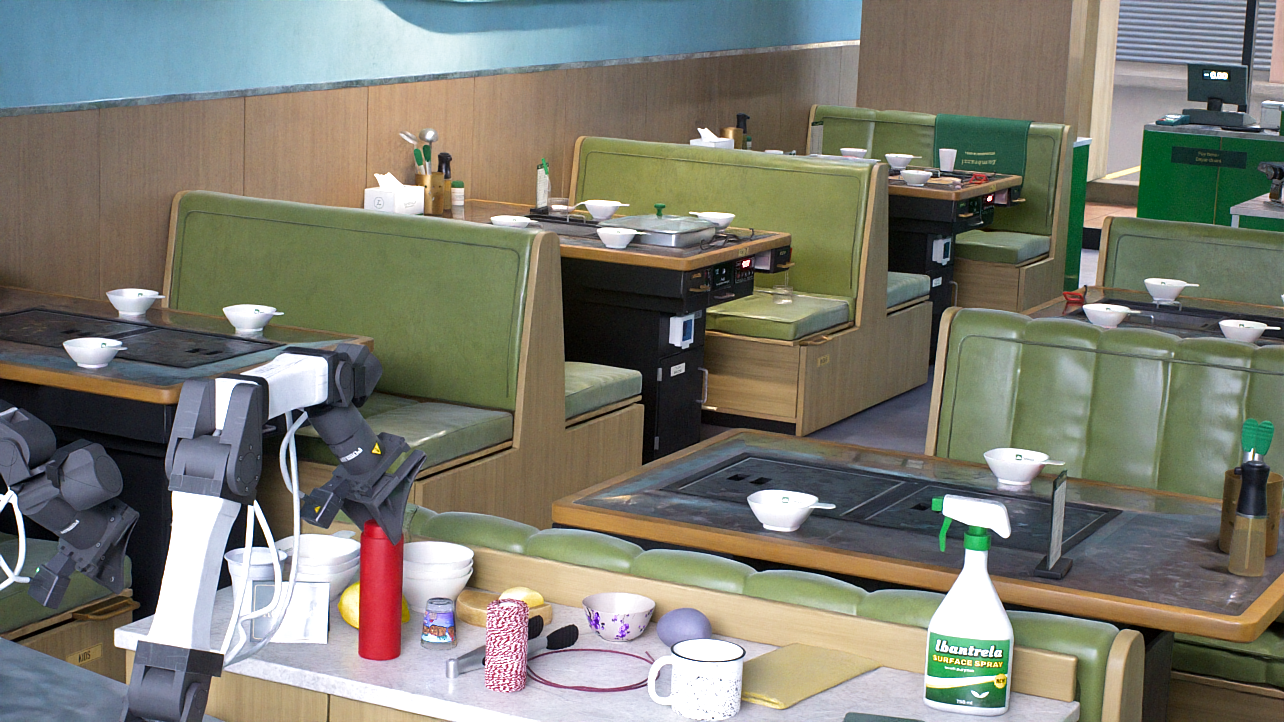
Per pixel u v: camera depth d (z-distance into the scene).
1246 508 3.982
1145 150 11.557
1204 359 5.261
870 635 3.142
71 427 5.245
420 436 6.187
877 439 8.382
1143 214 11.608
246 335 5.748
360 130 7.877
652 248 7.484
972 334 5.494
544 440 6.651
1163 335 5.342
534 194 8.958
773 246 7.824
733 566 3.323
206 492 2.693
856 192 8.657
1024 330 5.458
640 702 2.963
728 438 4.864
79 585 4.863
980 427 5.487
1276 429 5.190
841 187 8.684
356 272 6.747
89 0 6.645
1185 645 4.763
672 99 9.882
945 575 3.946
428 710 2.949
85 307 6.029
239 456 2.695
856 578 4.187
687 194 8.960
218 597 3.322
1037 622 3.115
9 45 6.384
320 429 2.977
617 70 9.422
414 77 8.123
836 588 3.243
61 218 6.624
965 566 2.955
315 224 6.808
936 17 10.942
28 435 2.926
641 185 9.045
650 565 3.353
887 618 3.190
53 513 2.934
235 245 6.932
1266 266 7.500
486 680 2.981
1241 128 11.499
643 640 3.212
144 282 6.980
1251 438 4.183
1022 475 4.550
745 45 10.496
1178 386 5.291
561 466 6.759
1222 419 5.242
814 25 11.141
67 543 3.023
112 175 6.793
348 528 3.502
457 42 8.380
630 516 4.213
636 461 7.180
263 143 7.411
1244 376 5.228
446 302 6.617
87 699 3.001
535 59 8.879
